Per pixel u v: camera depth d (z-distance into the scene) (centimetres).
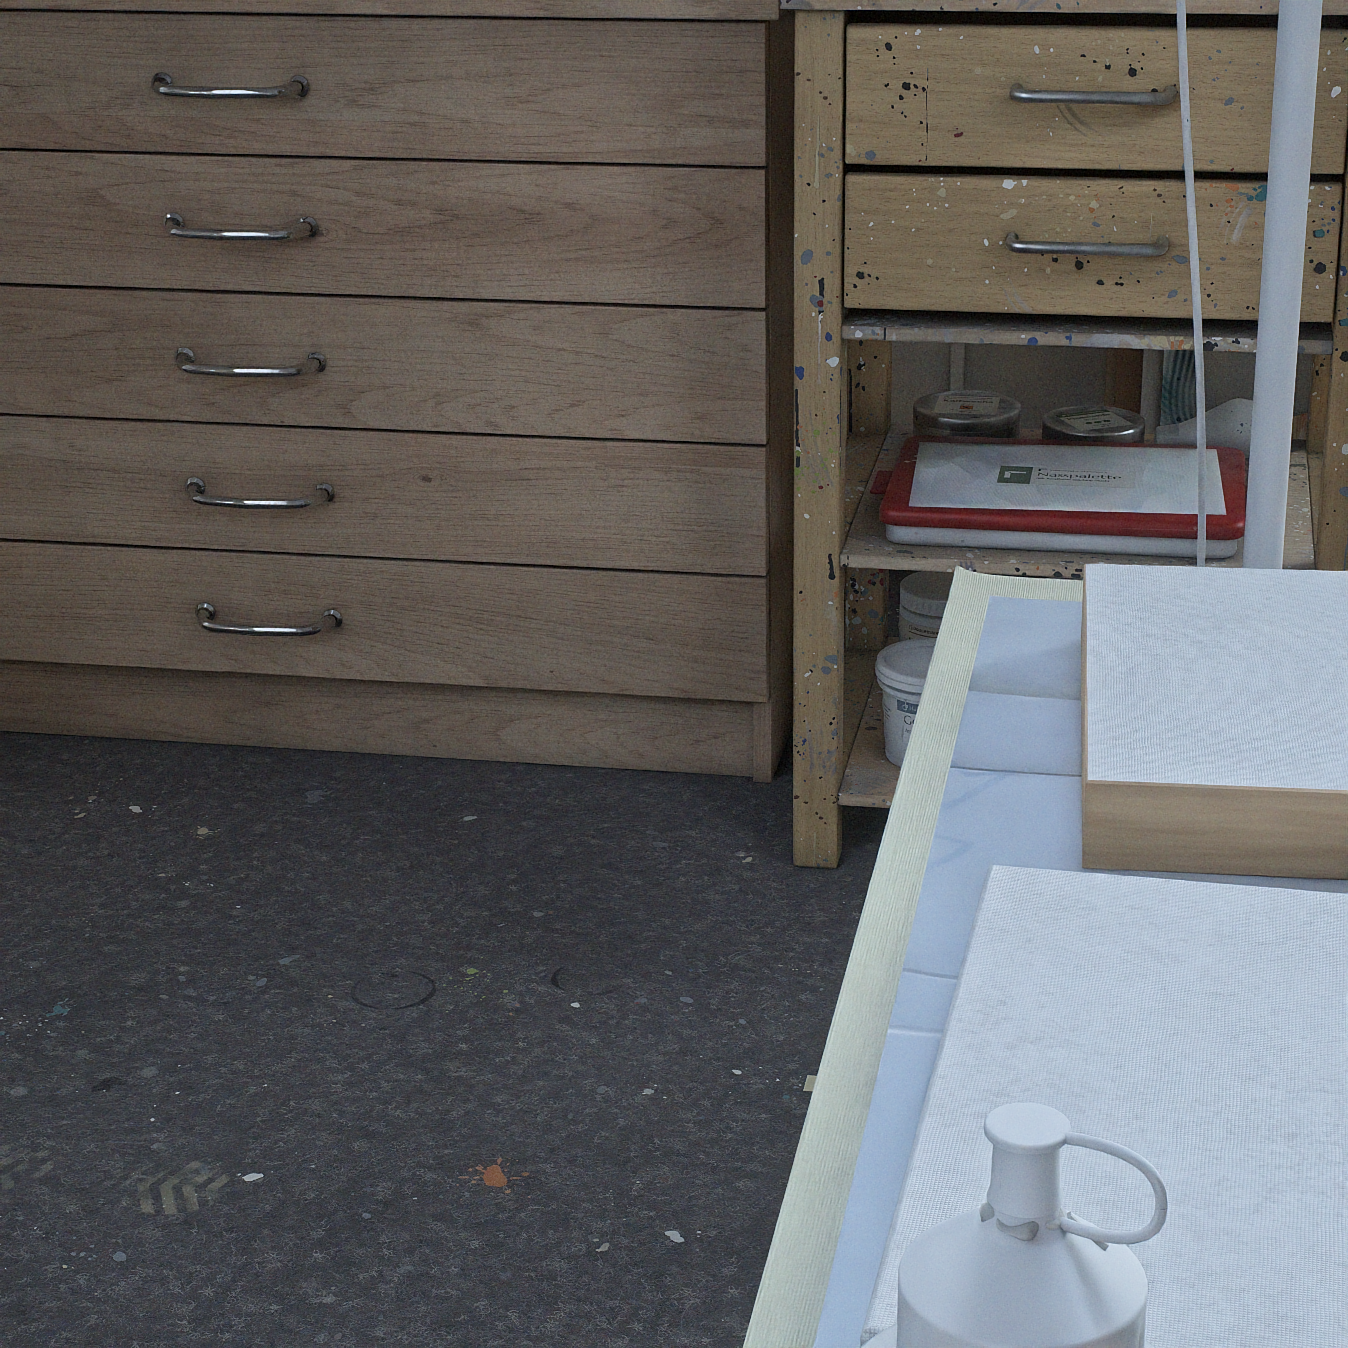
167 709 283.4
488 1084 220.2
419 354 261.2
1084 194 228.3
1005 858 88.1
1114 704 91.8
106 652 278.7
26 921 247.8
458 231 256.2
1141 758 87.7
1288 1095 70.5
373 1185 206.9
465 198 255.0
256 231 255.4
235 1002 233.3
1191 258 194.9
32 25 256.5
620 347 257.4
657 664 268.3
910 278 233.5
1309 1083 71.1
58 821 267.3
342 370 263.2
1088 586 102.2
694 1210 203.1
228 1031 228.8
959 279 232.8
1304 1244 64.4
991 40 225.2
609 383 258.9
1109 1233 48.0
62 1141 213.3
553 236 254.7
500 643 270.5
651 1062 223.0
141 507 272.2
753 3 242.7
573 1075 221.3
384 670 273.8
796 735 250.6
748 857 257.7
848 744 262.3
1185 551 240.9
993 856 88.3
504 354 259.7
